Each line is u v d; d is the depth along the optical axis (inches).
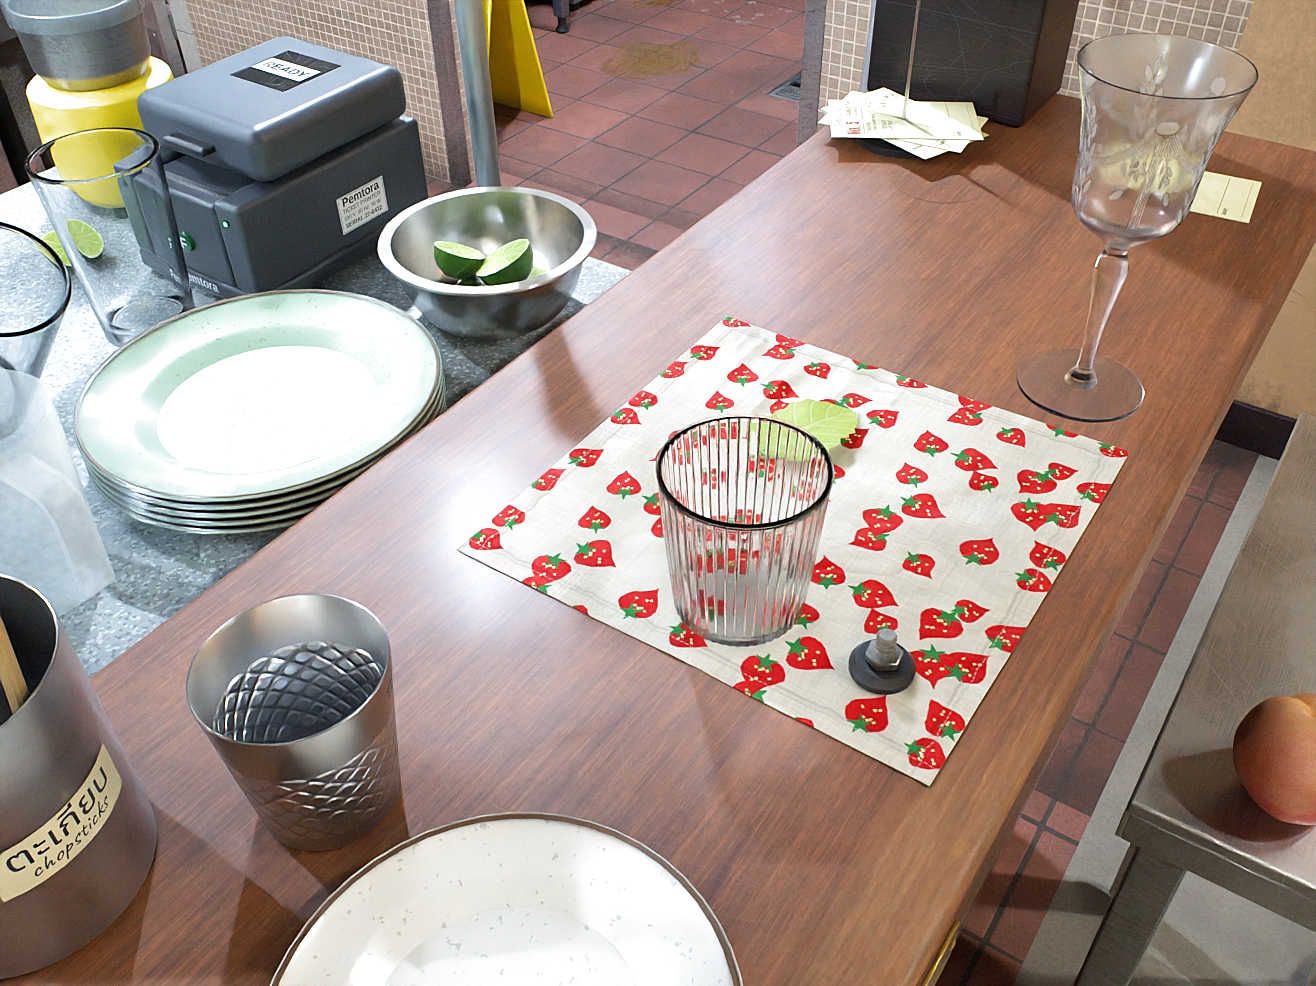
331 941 17.67
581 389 29.26
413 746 21.14
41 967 17.94
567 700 21.90
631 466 26.94
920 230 35.17
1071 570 24.36
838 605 23.62
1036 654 22.66
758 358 30.15
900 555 24.67
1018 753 20.93
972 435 27.70
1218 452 86.58
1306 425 41.70
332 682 20.44
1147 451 27.26
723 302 32.24
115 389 30.20
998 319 31.50
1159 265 33.54
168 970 18.03
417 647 22.91
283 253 35.12
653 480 26.56
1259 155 38.78
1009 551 24.73
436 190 118.74
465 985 17.61
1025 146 39.42
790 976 17.88
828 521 25.47
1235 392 31.32
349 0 113.70
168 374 31.16
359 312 32.77
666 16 155.78
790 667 22.41
